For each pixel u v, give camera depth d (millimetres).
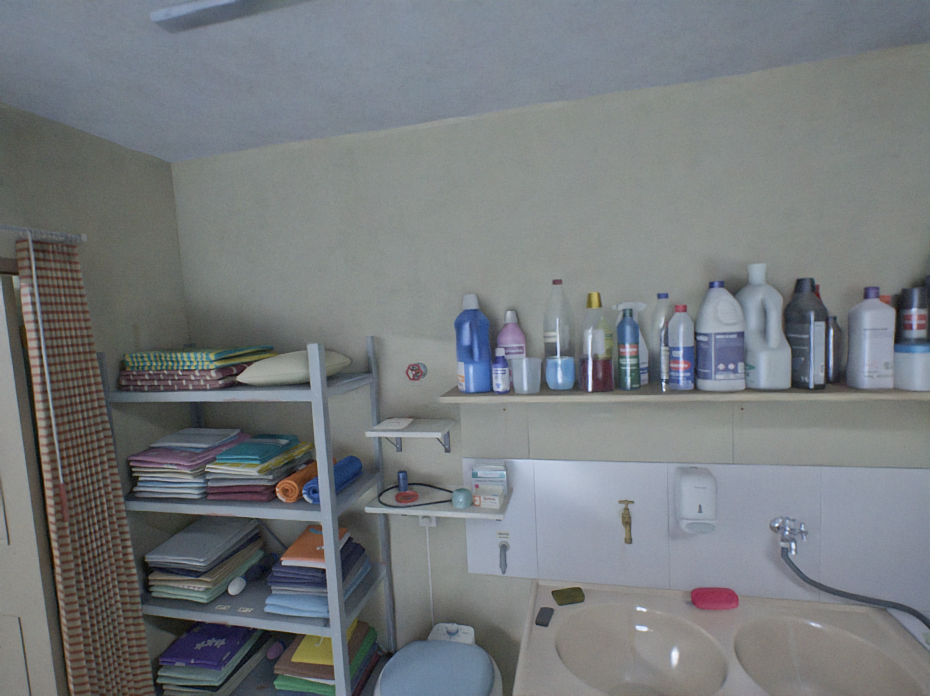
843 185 1387
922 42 1292
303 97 1414
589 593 1624
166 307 1878
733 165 1448
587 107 1530
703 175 1470
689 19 1124
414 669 1521
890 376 1227
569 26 1131
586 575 1670
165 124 1558
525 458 1684
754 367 1310
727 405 1510
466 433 1727
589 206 1559
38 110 1411
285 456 1638
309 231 1805
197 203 1910
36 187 1437
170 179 1916
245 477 1531
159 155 1821
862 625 1398
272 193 1827
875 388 1234
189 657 1677
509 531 1721
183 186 1918
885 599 1456
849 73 1357
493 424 1699
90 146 1602
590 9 1071
